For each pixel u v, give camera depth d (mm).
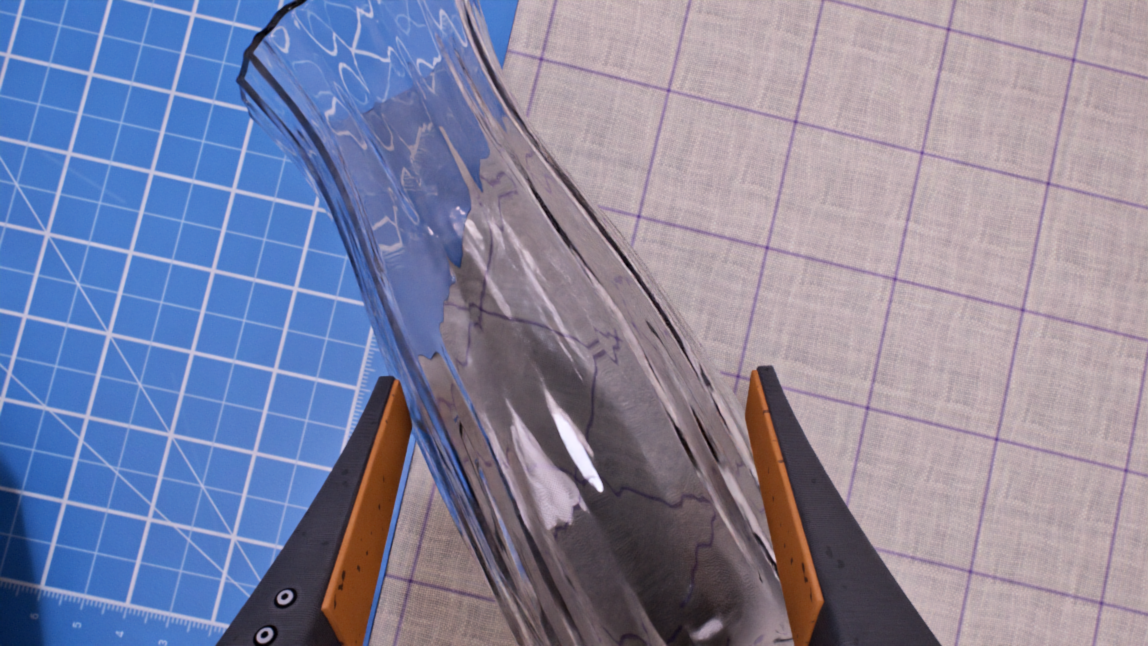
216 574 214
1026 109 232
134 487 215
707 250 226
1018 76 233
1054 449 226
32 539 213
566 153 227
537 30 229
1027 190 230
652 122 228
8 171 219
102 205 219
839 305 226
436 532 219
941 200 229
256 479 216
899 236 228
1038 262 229
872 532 223
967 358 227
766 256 227
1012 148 231
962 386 226
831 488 128
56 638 211
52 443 215
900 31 232
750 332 225
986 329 227
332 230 221
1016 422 226
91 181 220
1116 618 223
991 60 233
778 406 146
